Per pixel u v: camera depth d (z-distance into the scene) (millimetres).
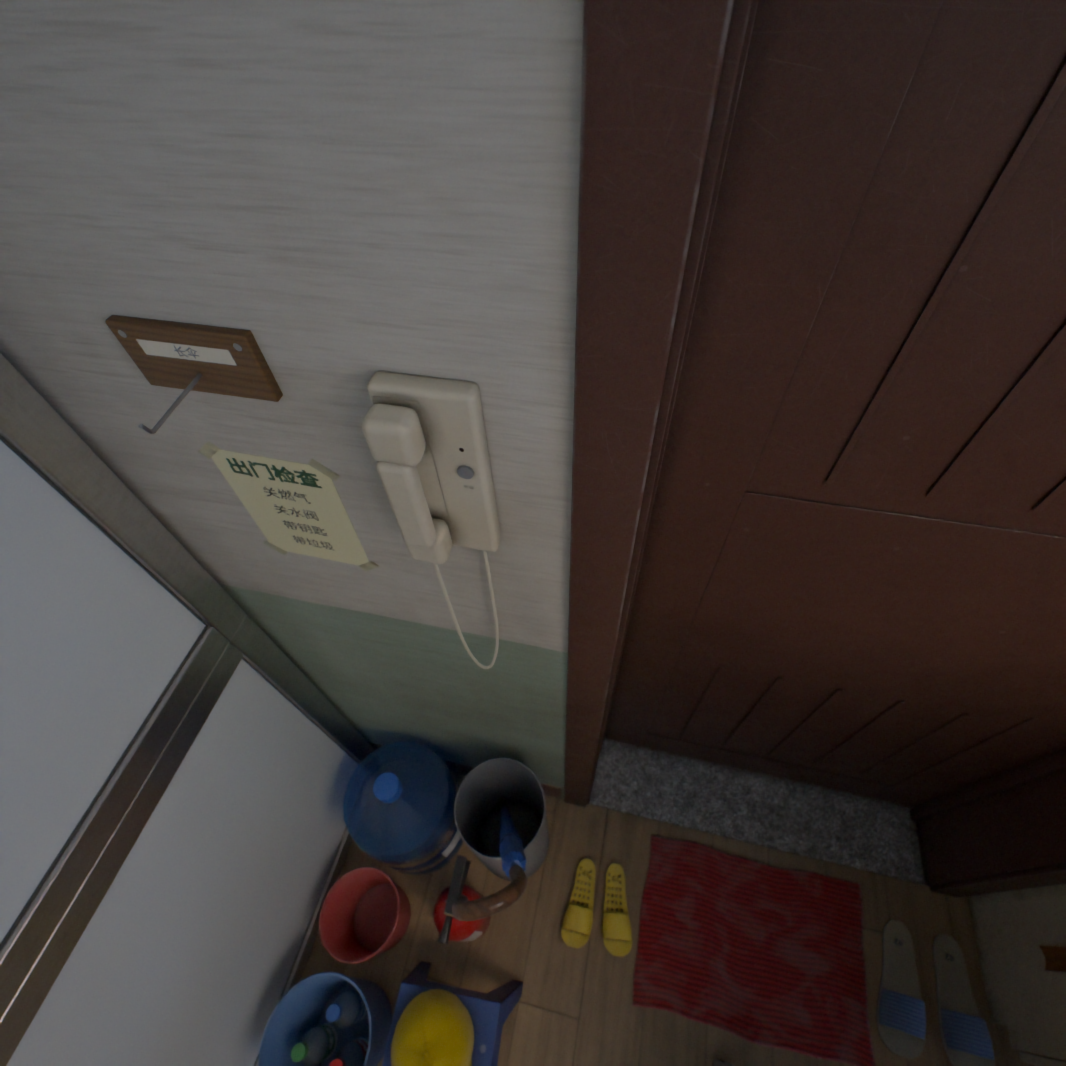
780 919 1448
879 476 680
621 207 315
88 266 453
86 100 347
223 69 316
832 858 1531
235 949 1124
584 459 483
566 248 353
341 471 598
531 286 379
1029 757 1173
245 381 502
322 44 296
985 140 411
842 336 552
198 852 967
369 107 315
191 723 882
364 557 739
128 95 339
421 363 454
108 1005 824
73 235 432
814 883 1491
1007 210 442
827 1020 1326
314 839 1385
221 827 1018
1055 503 652
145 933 874
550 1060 1306
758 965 1394
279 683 1105
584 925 1427
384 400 463
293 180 358
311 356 476
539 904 1491
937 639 914
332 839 1487
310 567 802
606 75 270
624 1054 1308
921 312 517
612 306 364
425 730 1388
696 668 1203
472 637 868
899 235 472
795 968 1387
